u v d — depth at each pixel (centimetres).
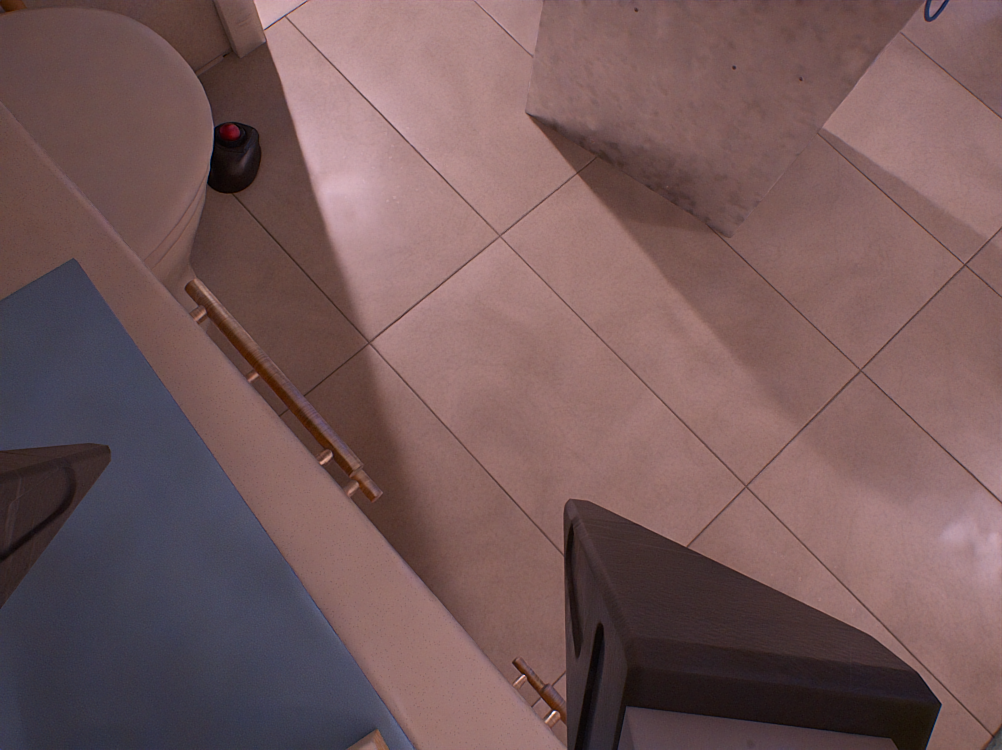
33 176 37.3
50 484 10.8
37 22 85.0
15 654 31.2
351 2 143.5
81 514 32.8
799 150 108.6
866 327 132.6
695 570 9.0
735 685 6.3
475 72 141.3
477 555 117.7
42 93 82.3
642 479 122.7
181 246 88.3
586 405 125.4
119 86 83.3
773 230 136.6
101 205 79.4
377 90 138.8
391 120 137.4
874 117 144.5
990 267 137.5
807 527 122.4
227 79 137.3
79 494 11.4
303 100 137.2
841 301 133.7
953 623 119.9
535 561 118.0
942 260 137.2
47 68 83.2
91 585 32.1
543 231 133.4
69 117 81.7
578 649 9.4
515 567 117.6
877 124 144.1
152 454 33.7
